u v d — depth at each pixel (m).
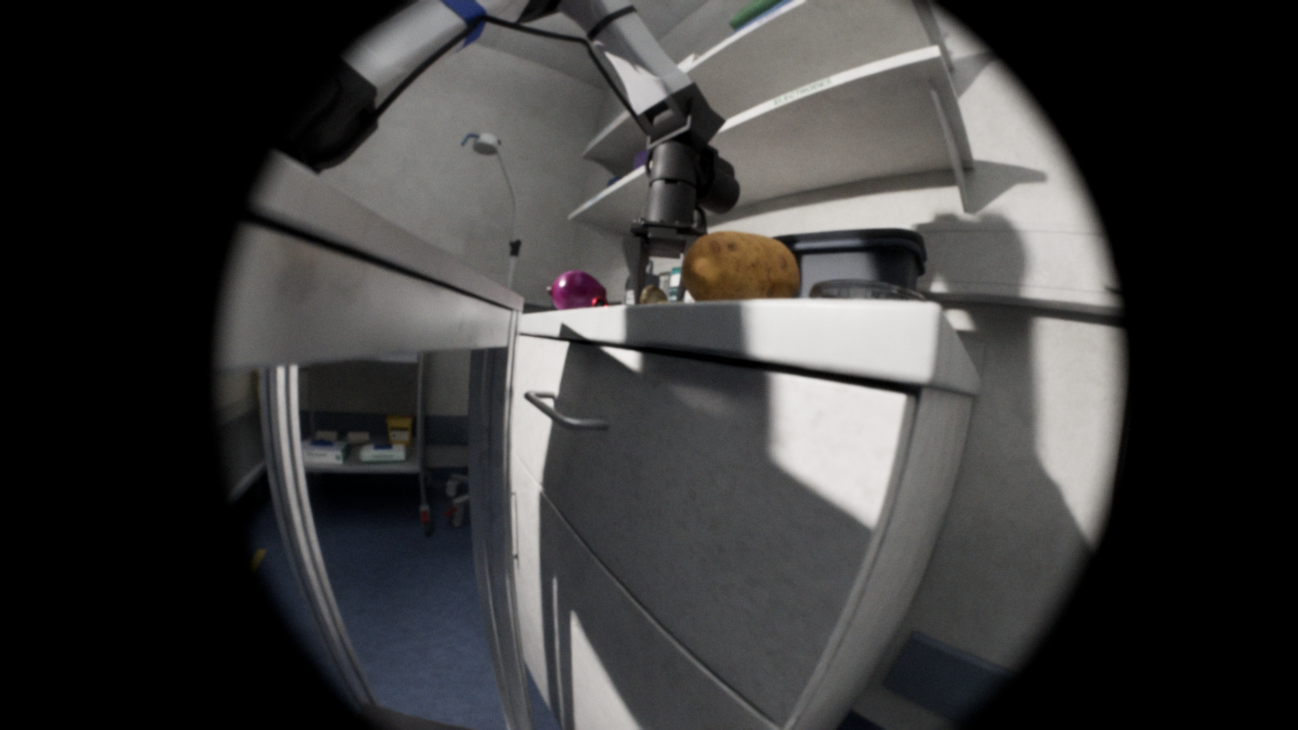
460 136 1.397
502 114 1.500
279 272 0.051
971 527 0.436
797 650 0.137
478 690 0.566
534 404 0.337
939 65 0.254
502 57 1.386
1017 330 0.397
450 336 0.178
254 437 0.815
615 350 0.290
